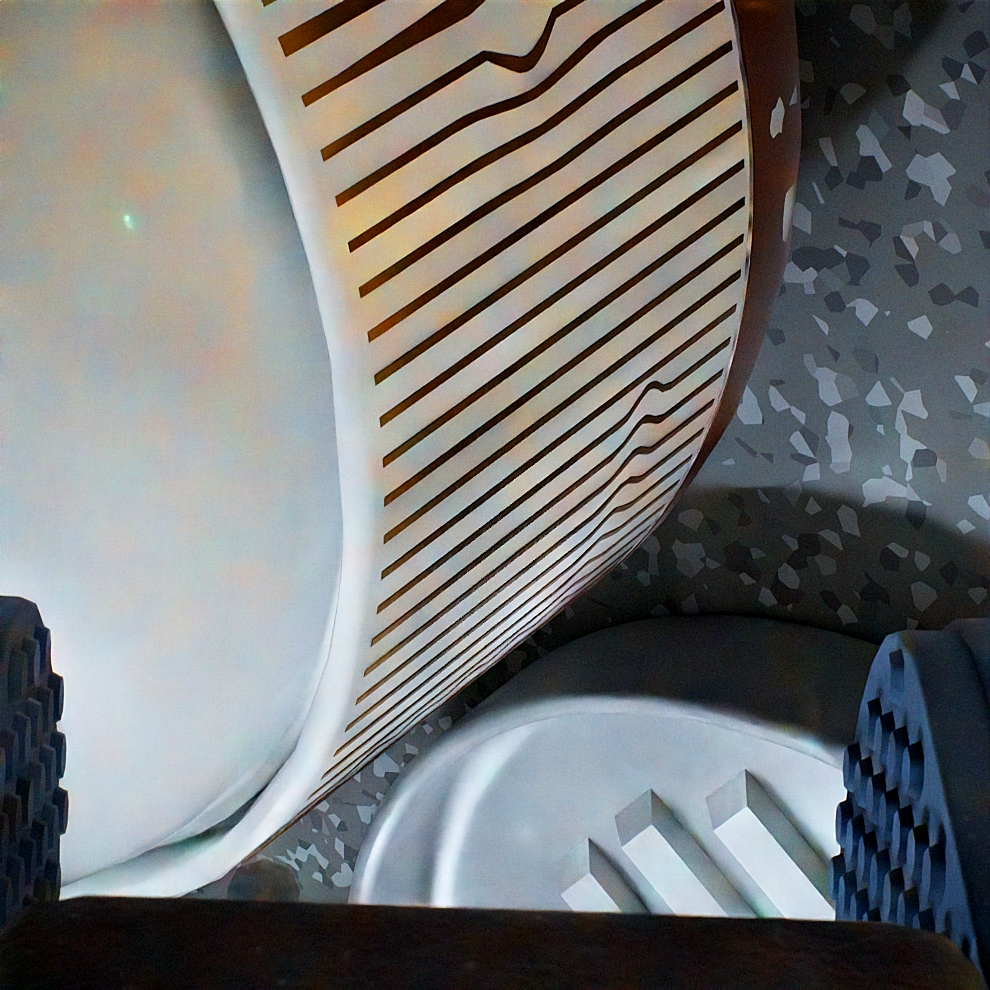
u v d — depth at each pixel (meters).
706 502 0.287
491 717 0.296
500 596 0.214
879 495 0.272
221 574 0.190
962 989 0.088
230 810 0.221
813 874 0.293
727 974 0.088
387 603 0.197
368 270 0.183
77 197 0.175
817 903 0.293
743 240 0.218
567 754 0.311
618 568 0.299
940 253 0.255
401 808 0.313
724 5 0.209
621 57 0.201
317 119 0.179
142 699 0.194
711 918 0.090
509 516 0.206
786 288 0.268
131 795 0.203
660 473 0.228
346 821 0.350
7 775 0.149
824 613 0.284
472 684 0.323
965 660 0.154
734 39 0.211
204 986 0.086
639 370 0.213
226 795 0.218
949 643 0.157
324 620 0.202
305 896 0.362
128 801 0.203
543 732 0.312
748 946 0.089
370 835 0.318
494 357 0.196
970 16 0.242
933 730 0.148
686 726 0.297
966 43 0.243
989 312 0.254
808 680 0.275
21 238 0.175
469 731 0.299
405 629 0.202
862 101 0.253
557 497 0.211
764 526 0.283
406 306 0.186
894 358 0.263
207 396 0.183
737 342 0.225
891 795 0.158
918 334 0.260
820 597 0.283
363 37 0.182
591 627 0.306
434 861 0.333
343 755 0.209
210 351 0.182
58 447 0.180
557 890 0.323
